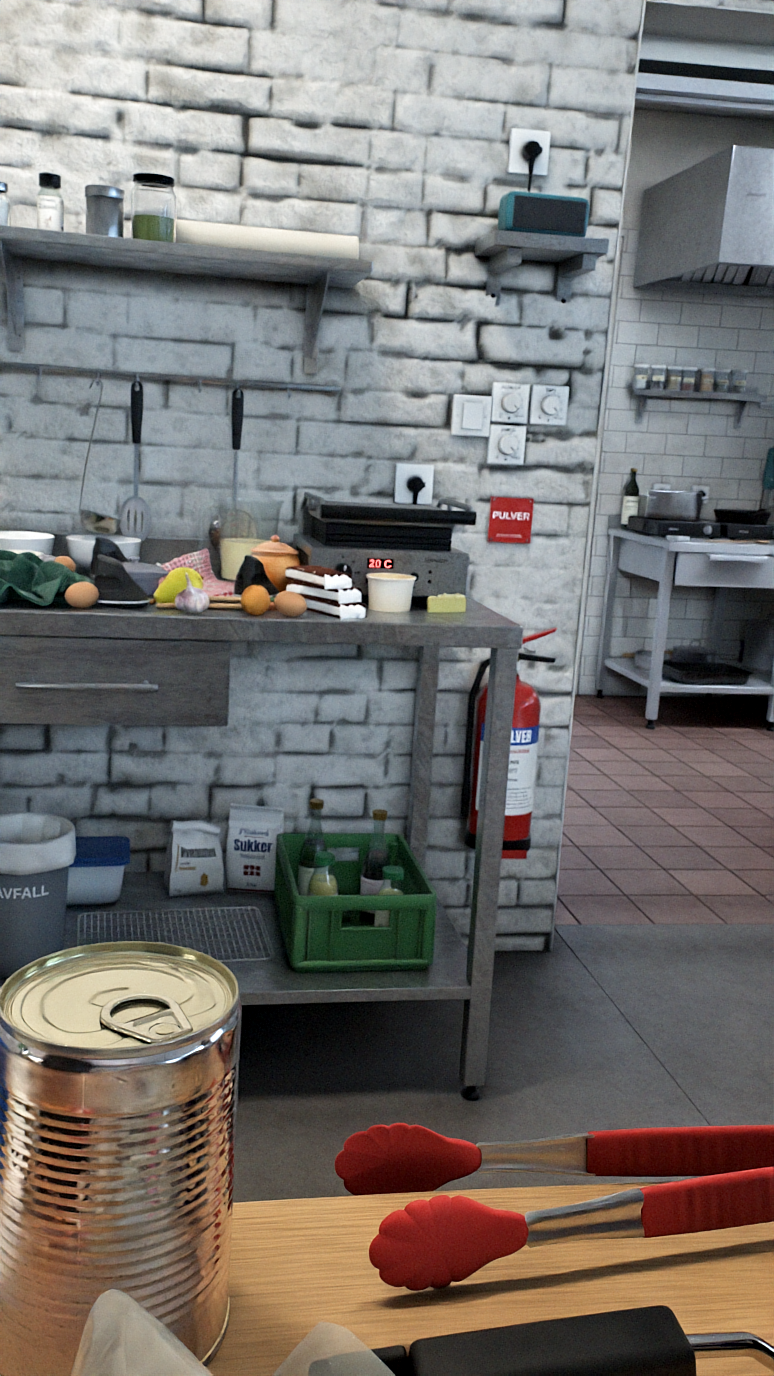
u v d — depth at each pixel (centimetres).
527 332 263.8
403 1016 256.7
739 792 444.9
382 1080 231.1
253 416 258.0
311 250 242.1
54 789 266.9
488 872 217.2
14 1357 36.0
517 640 207.2
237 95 244.4
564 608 277.9
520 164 255.3
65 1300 35.0
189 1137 35.3
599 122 257.4
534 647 278.6
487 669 277.0
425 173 254.2
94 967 39.4
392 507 215.5
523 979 277.9
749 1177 44.6
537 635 266.4
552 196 247.7
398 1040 246.5
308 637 200.8
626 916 319.4
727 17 261.8
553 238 244.9
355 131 249.8
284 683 270.4
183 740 269.0
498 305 261.2
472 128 253.1
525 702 263.5
